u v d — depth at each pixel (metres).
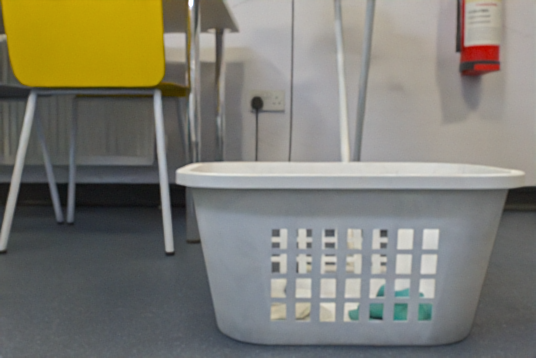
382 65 2.182
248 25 2.204
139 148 2.173
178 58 2.227
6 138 2.197
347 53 2.187
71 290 1.033
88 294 1.007
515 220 1.910
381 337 0.757
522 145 2.168
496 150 2.175
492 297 0.993
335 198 0.714
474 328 0.832
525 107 2.160
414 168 1.009
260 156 2.230
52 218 1.934
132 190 2.264
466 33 2.027
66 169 2.278
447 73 2.170
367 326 0.753
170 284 1.076
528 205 2.175
